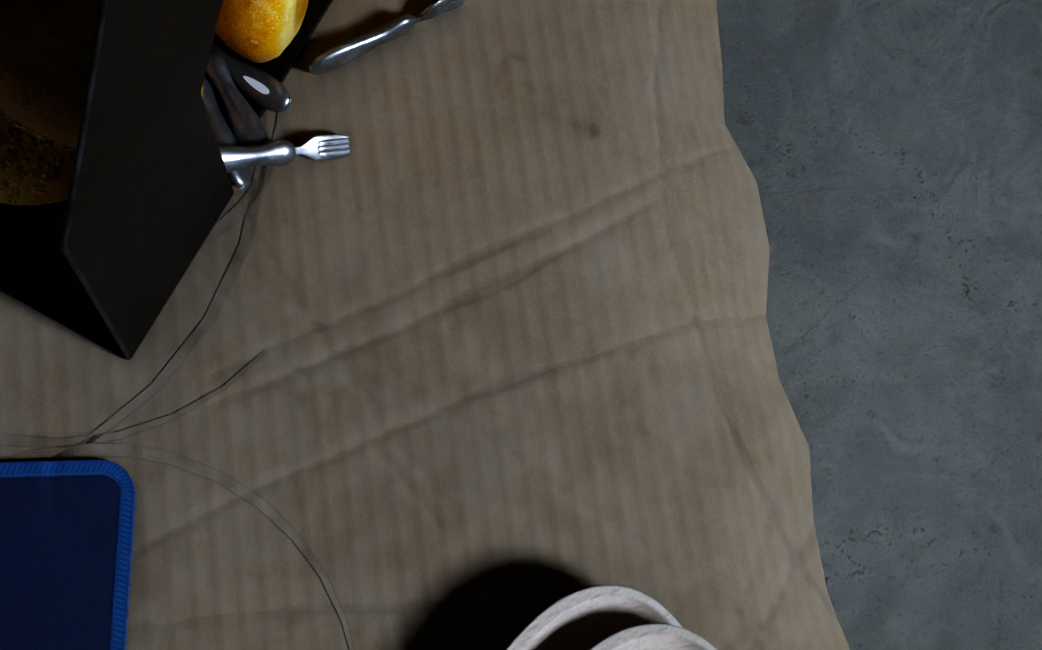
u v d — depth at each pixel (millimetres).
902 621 1284
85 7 491
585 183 560
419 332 541
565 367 538
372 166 560
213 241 550
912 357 1354
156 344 538
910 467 1324
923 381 1348
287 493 522
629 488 526
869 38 1449
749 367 551
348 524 520
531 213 556
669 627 483
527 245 552
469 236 552
